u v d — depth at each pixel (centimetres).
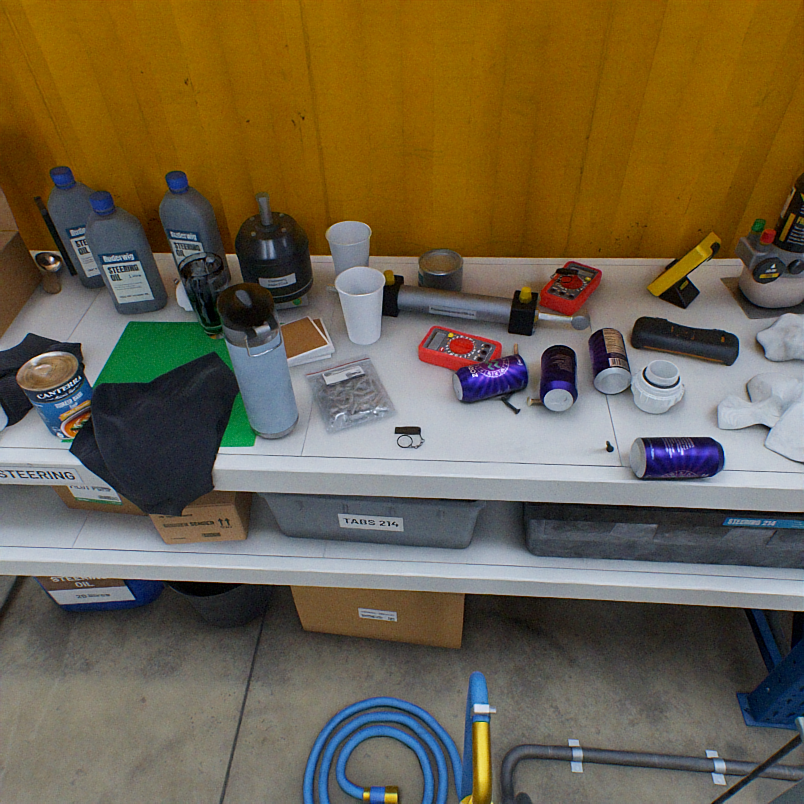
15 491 136.1
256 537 126.3
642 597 119.9
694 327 120.0
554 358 106.0
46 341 119.8
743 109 123.2
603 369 105.1
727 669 168.4
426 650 173.6
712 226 140.5
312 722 161.7
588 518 107.0
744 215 142.1
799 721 71.0
